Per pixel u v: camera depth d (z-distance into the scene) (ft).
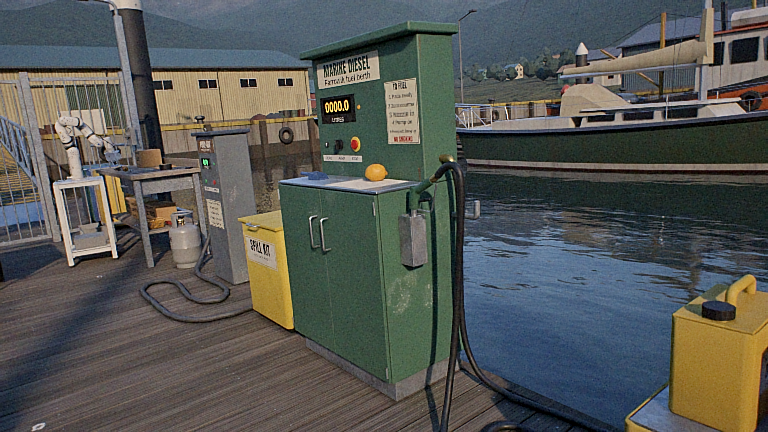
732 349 3.624
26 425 7.164
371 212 6.424
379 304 6.657
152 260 15.172
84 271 15.320
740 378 3.617
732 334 3.606
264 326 10.044
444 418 6.108
